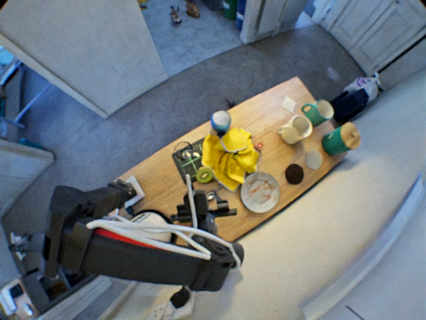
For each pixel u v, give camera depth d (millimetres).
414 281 79
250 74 1617
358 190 338
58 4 440
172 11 1633
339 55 1692
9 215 1394
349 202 326
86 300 930
